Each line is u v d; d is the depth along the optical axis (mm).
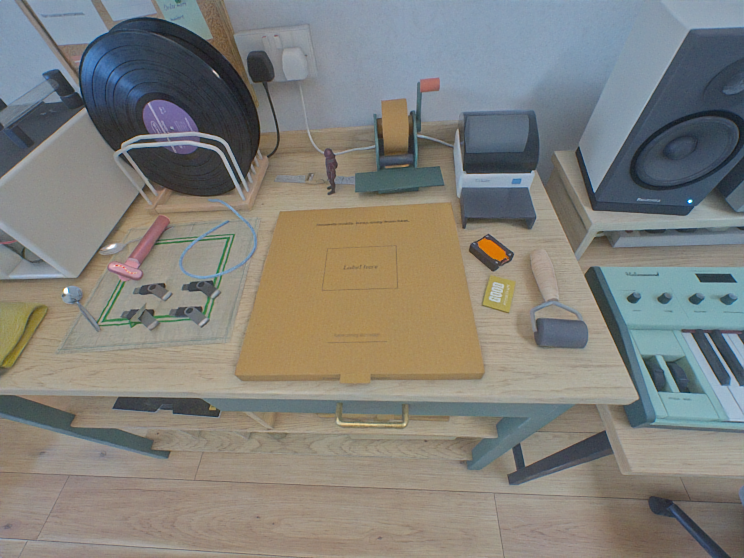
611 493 1061
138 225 685
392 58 667
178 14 614
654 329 558
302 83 713
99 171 636
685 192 550
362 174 666
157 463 1239
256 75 649
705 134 486
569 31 619
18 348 514
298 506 1117
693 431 508
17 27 651
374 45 650
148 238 620
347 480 1150
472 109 742
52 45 660
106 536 1114
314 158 778
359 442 1110
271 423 812
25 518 1168
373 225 584
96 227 628
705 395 488
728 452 488
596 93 704
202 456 1240
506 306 486
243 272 577
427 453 1072
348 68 685
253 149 697
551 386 414
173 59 525
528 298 494
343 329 462
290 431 820
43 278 594
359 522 1075
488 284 512
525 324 469
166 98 571
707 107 448
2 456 1307
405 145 649
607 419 539
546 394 409
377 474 1153
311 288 511
